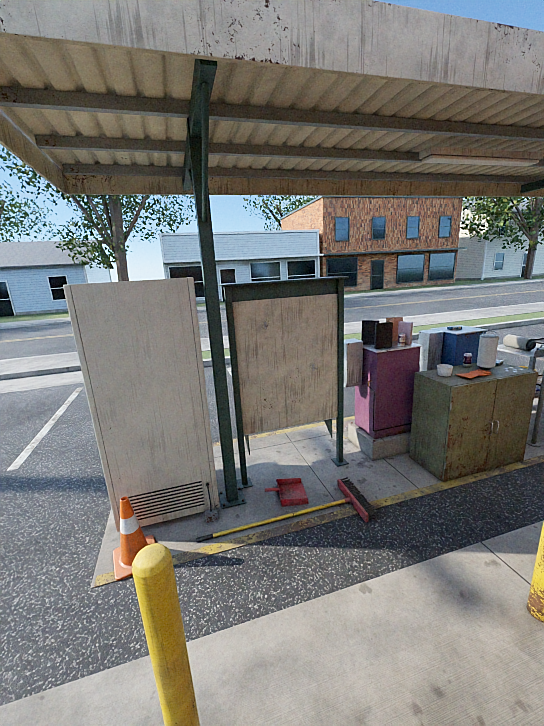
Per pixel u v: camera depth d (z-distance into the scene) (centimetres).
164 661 101.5
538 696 137.6
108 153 261.4
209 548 221.5
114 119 205.1
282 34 127.5
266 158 290.9
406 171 357.0
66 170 276.4
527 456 303.3
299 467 307.0
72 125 214.3
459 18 145.3
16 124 204.5
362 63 138.3
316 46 131.9
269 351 264.6
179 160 283.2
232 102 193.1
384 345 295.9
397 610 175.2
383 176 356.4
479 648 155.8
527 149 311.2
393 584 189.6
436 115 228.3
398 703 138.0
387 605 178.0
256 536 229.3
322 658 155.5
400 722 132.2
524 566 195.9
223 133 234.6
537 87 164.4
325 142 263.4
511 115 236.7
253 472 303.5
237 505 261.3
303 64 132.1
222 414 244.6
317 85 180.6
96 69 156.1
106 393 207.0
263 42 126.3
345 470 298.3
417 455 301.0
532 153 292.6
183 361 216.0
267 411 277.1
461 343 318.1
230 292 242.5
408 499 257.0
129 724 136.3
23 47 142.1
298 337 268.8
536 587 164.5
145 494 230.7
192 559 213.7
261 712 137.7
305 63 132.2
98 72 158.6
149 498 232.4
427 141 275.7
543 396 307.7
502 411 273.4
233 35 123.1
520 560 199.9
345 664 152.6
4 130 188.8
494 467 287.7
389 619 170.9
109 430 213.1
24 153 213.4
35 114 195.2
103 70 160.6
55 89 171.9
